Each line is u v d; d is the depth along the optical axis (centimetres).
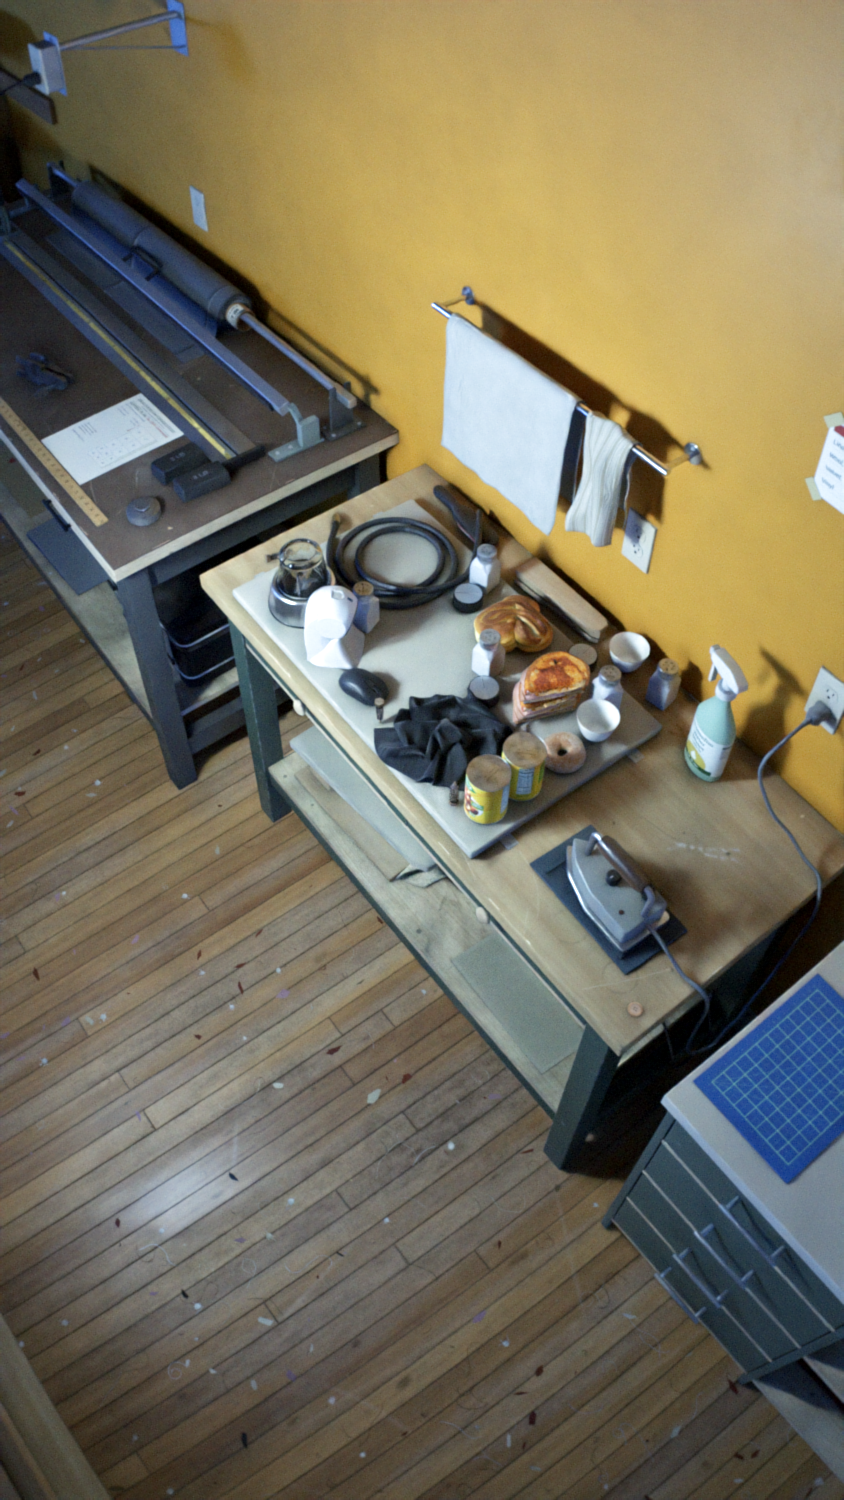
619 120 159.8
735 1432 214.8
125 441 264.3
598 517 202.4
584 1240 241.4
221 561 305.1
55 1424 202.7
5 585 360.0
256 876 297.0
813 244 143.9
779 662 195.4
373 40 195.3
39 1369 223.1
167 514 248.8
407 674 222.4
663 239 166.5
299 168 240.4
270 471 256.9
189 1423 217.6
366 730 214.5
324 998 276.8
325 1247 241.0
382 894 266.3
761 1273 183.2
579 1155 253.1
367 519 251.4
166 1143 254.9
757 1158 168.2
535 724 215.2
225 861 299.6
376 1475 211.7
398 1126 257.7
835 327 148.6
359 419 266.9
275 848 301.9
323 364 279.2
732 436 177.3
